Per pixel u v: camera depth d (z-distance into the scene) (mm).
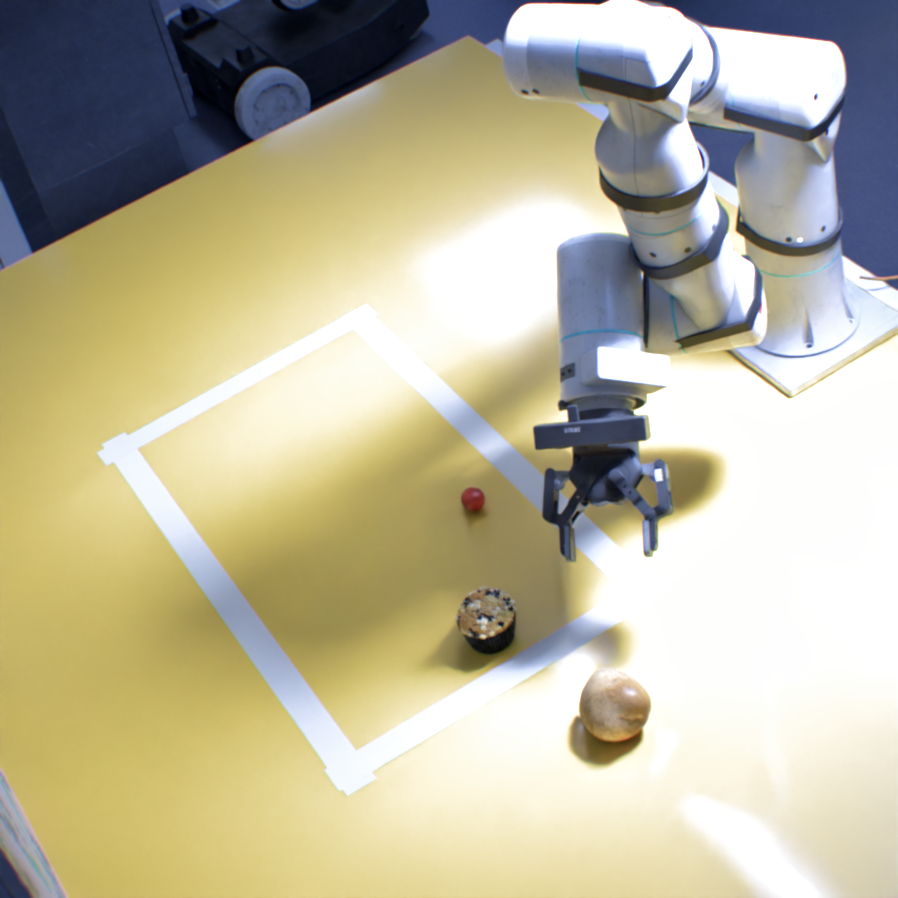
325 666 2077
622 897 1755
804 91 2025
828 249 2209
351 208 2798
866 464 2135
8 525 2393
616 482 1936
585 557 2120
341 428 2396
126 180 4420
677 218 1867
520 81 1802
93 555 2310
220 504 2332
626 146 1804
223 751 2011
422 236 2697
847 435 2179
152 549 2294
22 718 2115
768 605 2002
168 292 2732
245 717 2043
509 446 2297
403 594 2138
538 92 1804
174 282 2749
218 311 2664
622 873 1776
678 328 2021
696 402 2284
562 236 2620
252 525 2288
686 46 1761
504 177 2771
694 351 2049
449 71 3059
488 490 2243
